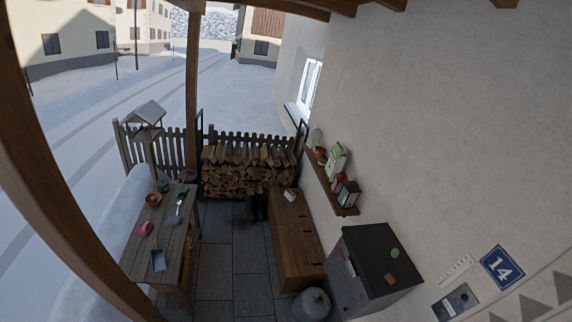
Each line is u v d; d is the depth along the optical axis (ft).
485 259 1.701
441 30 2.311
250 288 6.007
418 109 2.963
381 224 3.539
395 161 3.527
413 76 3.017
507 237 1.503
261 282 6.275
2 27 0.541
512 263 1.387
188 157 8.335
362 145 4.629
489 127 1.795
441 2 2.193
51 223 1.171
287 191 7.864
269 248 7.543
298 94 12.008
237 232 7.868
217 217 8.280
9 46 0.627
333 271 3.587
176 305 4.383
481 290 1.660
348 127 5.284
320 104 7.228
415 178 3.024
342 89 5.623
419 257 2.735
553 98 1.075
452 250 2.186
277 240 6.709
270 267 6.844
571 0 0.717
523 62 1.306
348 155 5.243
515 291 1.284
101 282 1.833
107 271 1.962
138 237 3.932
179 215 4.814
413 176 3.071
